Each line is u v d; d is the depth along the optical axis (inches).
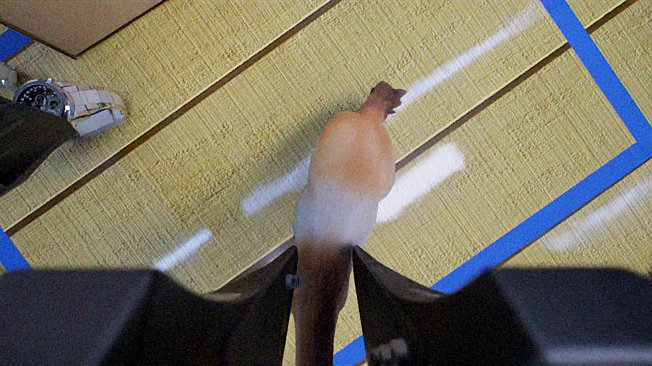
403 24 10.11
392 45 10.12
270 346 3.29
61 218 10.07
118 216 10.10
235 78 10.07
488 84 10.19
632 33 10.22
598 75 10.22
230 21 10.03
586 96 10.24
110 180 10.07
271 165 10.14
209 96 10.06
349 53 10.10
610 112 10.26
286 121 10.12
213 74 10.05
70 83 8.22
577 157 10.28
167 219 10.12
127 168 10.07
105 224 10.10
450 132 10.20
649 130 10.28
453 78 10.17
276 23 10.05
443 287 10.29
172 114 10.06
